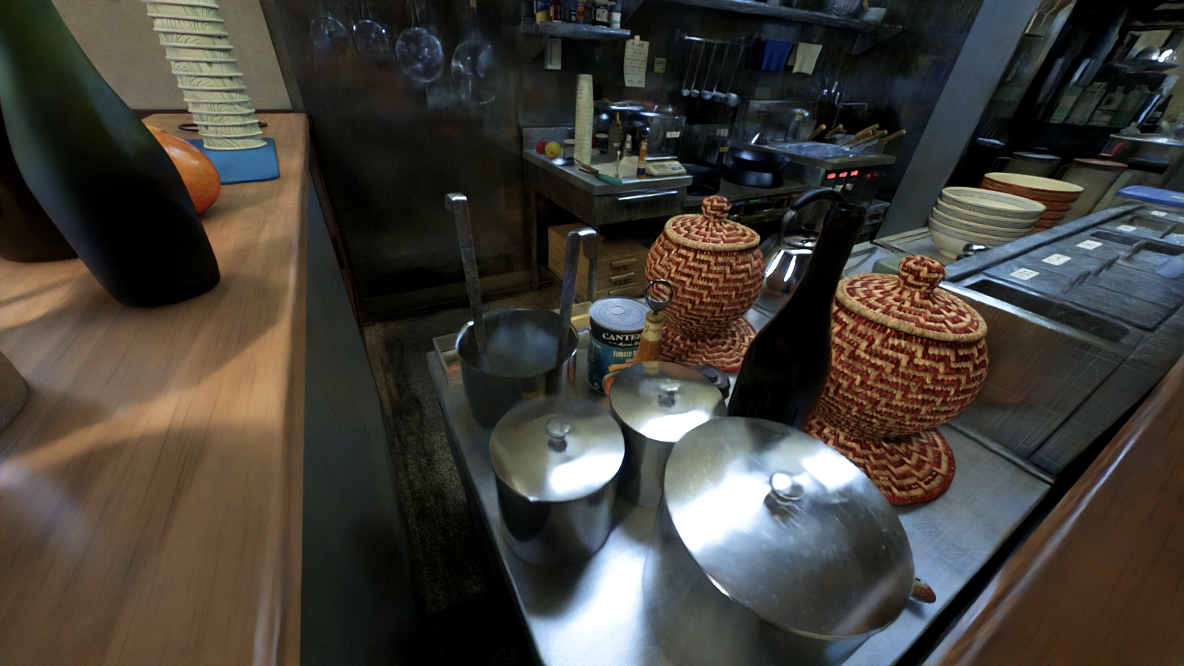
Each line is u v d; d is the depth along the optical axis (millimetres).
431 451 1440
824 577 237
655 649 324
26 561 129
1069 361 457
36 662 109
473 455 473
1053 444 484
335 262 1125
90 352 216
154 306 255
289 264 314
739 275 560
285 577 137
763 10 2232
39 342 220
